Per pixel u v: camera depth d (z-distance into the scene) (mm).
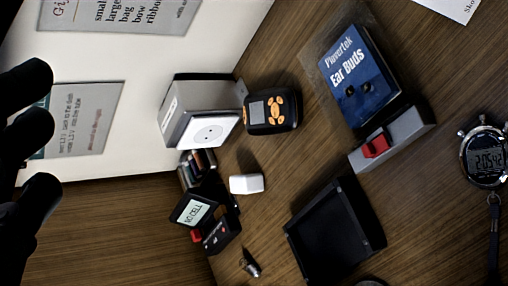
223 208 757
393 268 479
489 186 357
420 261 446
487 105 370
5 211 119
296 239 596
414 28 433
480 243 382
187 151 890
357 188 516
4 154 117
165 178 966
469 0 360
